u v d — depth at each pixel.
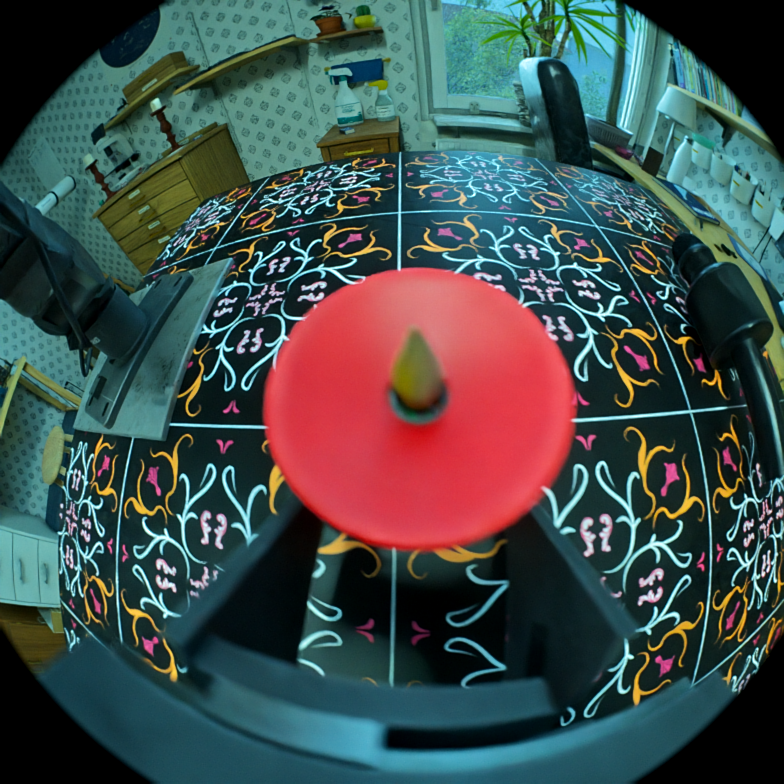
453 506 0.055
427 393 0.063
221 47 0.379
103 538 0.147
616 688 0.075
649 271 0.211
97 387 0.188
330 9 0.318
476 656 0.108
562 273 0.212
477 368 0.074
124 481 0.169
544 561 0.058
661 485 0.130
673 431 0.143
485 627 0.115
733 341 0.115
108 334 0.174
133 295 0.275
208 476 0.166
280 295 0.230
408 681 0.104
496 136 0.878
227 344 0.214
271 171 1.049
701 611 0.079
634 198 0.290
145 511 0.157
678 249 0.167
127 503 0.161
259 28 0.350
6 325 0.556
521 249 0.228
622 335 0.180
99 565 0.135
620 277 0.208
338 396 0.073
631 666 0.080
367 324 0.080
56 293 0.084
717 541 0.099
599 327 0.185
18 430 0.695
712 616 0.072
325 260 0.243
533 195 0.277
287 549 0.061
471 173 0.310
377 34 0.466
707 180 0.490
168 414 0.185
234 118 0.740
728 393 0.143
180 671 0.101
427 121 0.904
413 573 0.133
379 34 0.466
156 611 0.122
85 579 0.127
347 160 0.371
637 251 0.225
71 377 1.198
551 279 0.209
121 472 0.173
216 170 0.809
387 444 0.068
